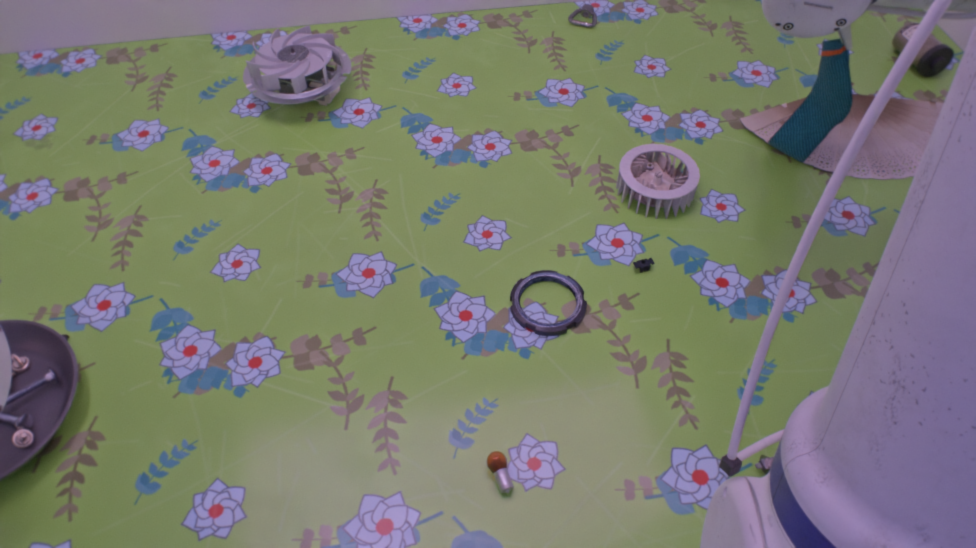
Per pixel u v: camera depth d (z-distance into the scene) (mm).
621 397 848
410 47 1300
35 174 1090
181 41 1313
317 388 856
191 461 797
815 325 913
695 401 845
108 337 902
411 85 1228
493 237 1008
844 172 384
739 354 886
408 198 1057
